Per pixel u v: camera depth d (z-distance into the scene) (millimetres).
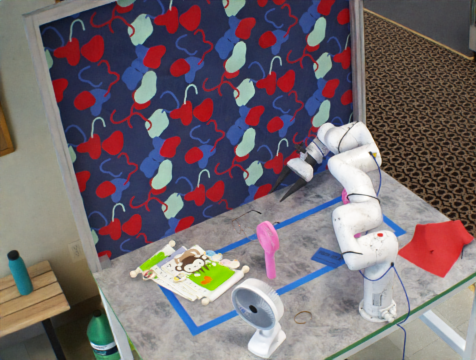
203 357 2149
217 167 2656
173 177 2575
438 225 2468
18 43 2630
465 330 3055
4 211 2938
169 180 2572
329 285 2362
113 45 2213
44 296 2898
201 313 2316
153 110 2402
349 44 2704
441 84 5082
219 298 2369
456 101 4844
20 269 2838
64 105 2221
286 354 2123
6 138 2770
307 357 2103
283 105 2679
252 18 2429
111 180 2445
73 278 3287
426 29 5992
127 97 2327
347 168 2133
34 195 2980
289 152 2803
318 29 2595
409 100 4918
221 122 2570
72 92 2215
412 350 3005
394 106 4865
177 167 2563
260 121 2659
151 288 2445
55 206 3060
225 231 2675
